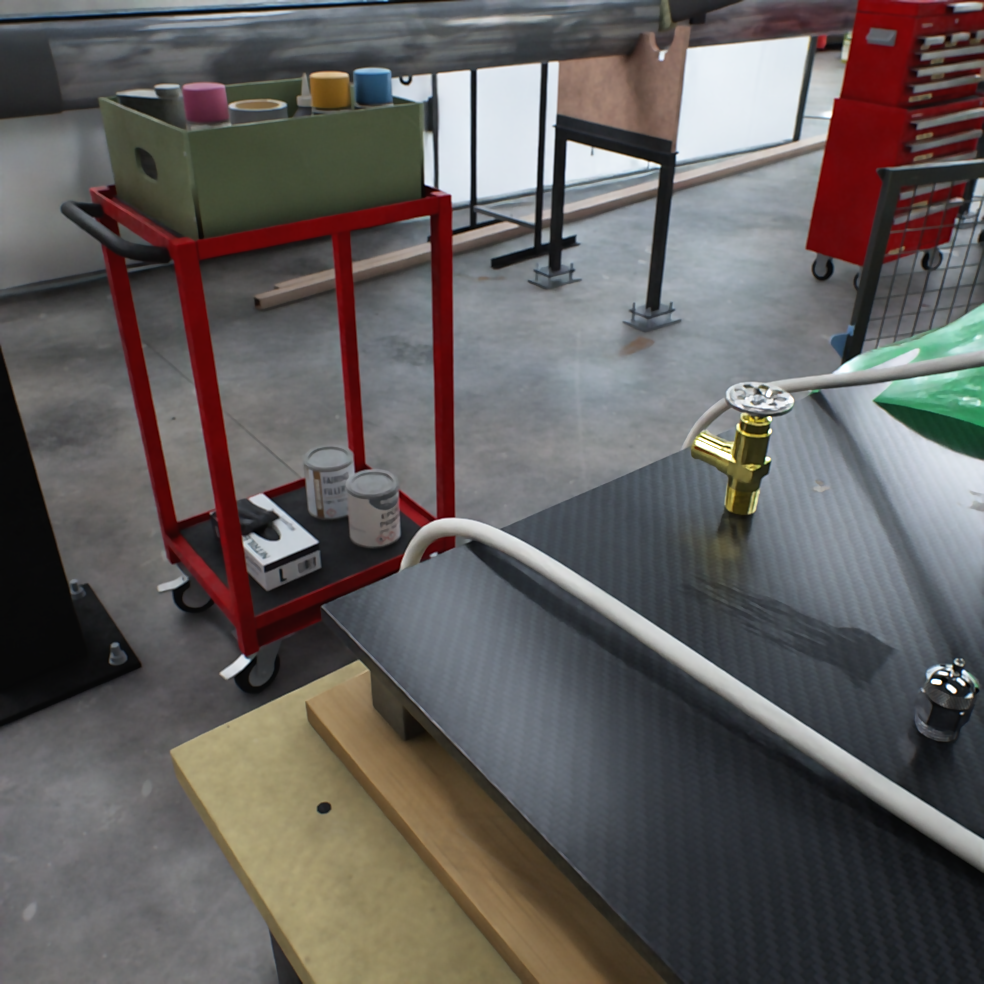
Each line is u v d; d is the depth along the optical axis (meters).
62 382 3.123
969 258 4.375
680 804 0.428
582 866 0.399
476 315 3.684
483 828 0.513
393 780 0.540
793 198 5.252
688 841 0.411
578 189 5.360
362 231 4.615
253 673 1.869
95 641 2.009
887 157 3.610
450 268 1.707
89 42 2.217
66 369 3.210
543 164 4.113
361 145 1.524
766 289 3.980
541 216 4.233
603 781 0.438
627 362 3.320
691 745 0.458
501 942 0.462
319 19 2.539
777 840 0.412
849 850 0.408
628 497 0.650
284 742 0.587
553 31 3.012
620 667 0.504
